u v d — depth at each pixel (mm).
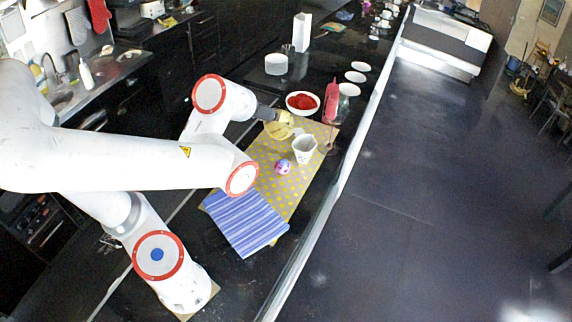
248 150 1026
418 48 3541
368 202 2024
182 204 887
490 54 3134
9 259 989
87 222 1673
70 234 1458
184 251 514
